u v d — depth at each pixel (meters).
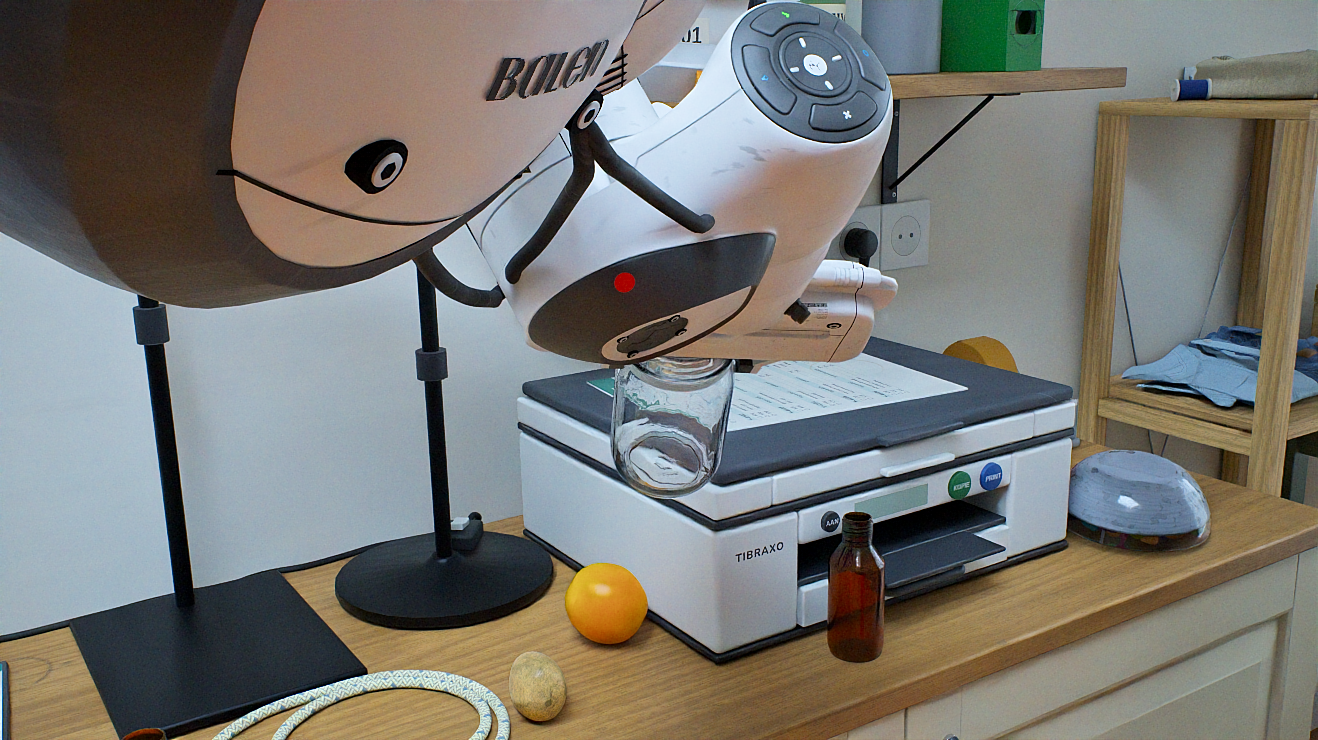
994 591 1.121
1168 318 1.901
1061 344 1.775
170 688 0.955
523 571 1.143
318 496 1.205
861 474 1.035
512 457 1.316
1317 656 1.323
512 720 0.919
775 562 1.001
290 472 1.185
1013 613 1.077
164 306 1.036
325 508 1.212
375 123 0.116
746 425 1.057
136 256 0.120
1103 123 1.705
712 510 0.959
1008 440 1.129
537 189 0.494
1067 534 1.248
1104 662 1.114
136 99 0.103
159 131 0.106
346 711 0.938
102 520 1.100
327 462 1.203
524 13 0.118
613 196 0.488
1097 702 1.133
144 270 0.123
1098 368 1.775
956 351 1.579
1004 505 1.155
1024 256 1.695
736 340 0.712
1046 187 1.692
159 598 1.115
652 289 0.493
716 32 1.107
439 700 0.950
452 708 0.938
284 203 0.120
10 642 1.065
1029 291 1.715
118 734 0.899
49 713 0.947
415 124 0.119
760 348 0.724
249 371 1.145
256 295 0.138
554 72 0.129
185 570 1.089
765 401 1.128
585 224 0.487
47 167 0.107
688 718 0.917
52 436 1.064
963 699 1.016
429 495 1.271
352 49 0.108
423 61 0.114
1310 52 1.567
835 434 1.034
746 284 0.516
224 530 1.161
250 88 0.107
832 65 0.494
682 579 1.013
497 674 0.988
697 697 0.946
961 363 1.258
